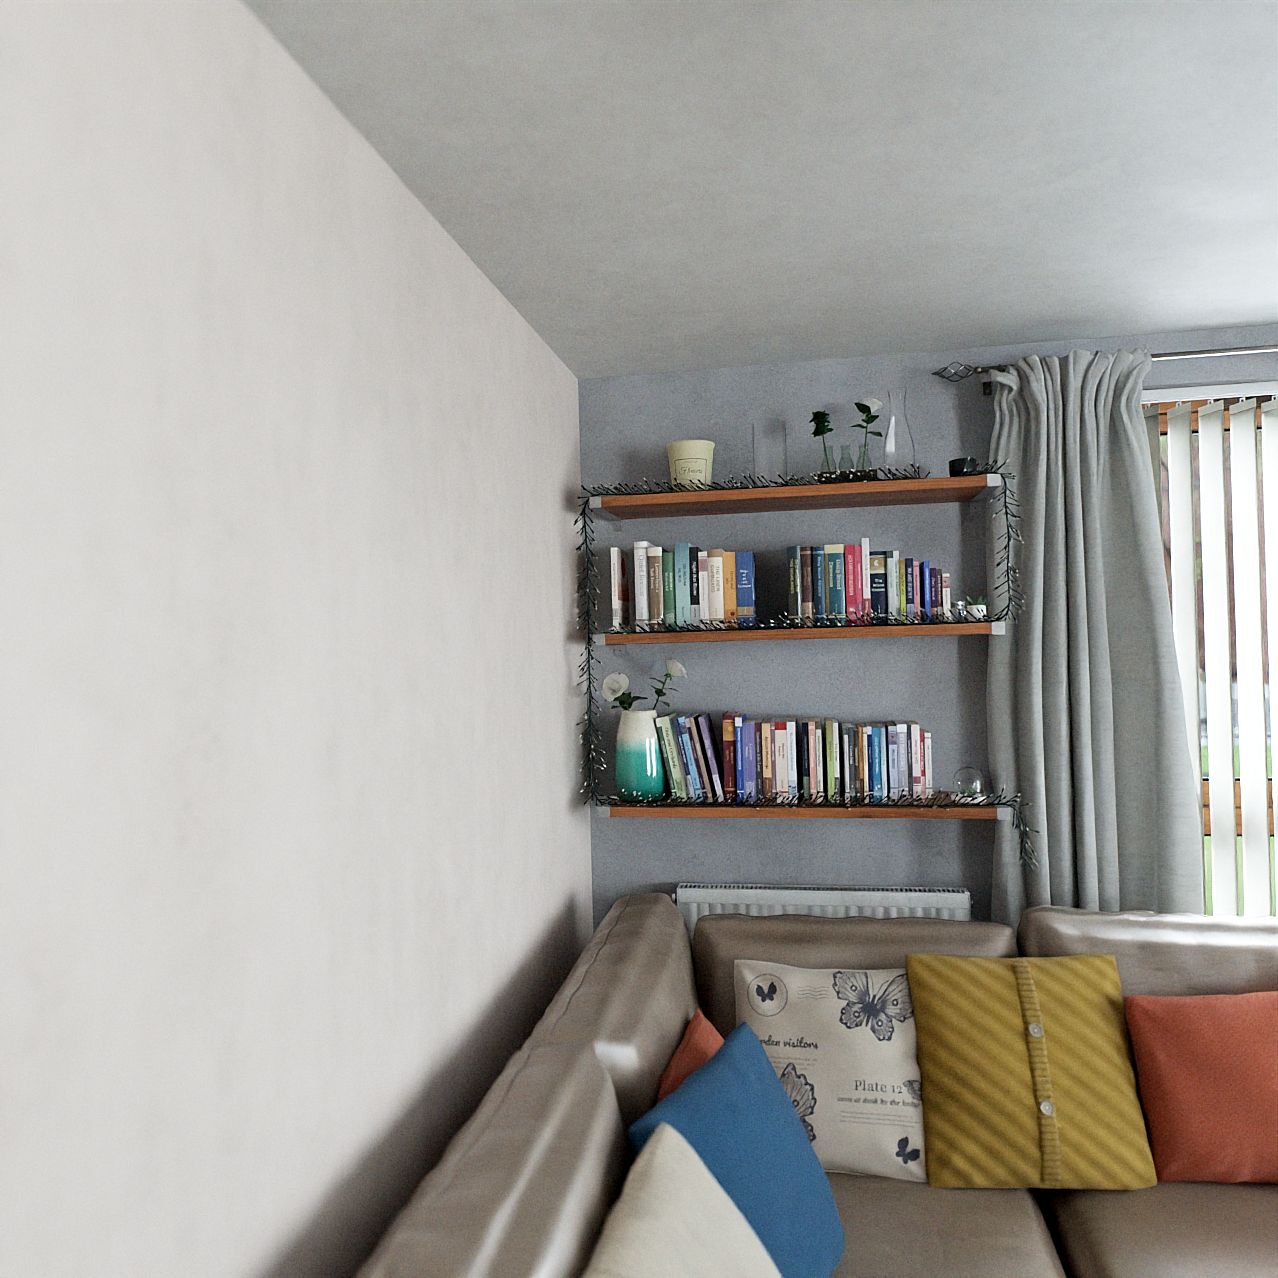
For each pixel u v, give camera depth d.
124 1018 0.918
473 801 1.872
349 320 1.416
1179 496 2.609
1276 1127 1.910
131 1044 0.926
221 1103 1.062
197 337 1.059
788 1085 2.060
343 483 1.383
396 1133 1.494
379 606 1.488
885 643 2.682
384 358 1.531
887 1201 1.930
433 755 1.682
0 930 0.782
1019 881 2.515
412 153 1.528
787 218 1.800
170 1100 0.979
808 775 2.528
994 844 2.557
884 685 2.682
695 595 2.571
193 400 1.049
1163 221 1.859
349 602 1.391
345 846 1.358
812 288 2.161
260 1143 1.133
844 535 2.702
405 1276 1.072
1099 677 2.468
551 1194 1.260
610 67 1.316
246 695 1.131
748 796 2.503
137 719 0.948
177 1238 0.984
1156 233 1.915
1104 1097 1.973
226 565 1.100
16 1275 0.788
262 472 1.178
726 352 2.618
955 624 2.382
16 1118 0.792
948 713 2.652
